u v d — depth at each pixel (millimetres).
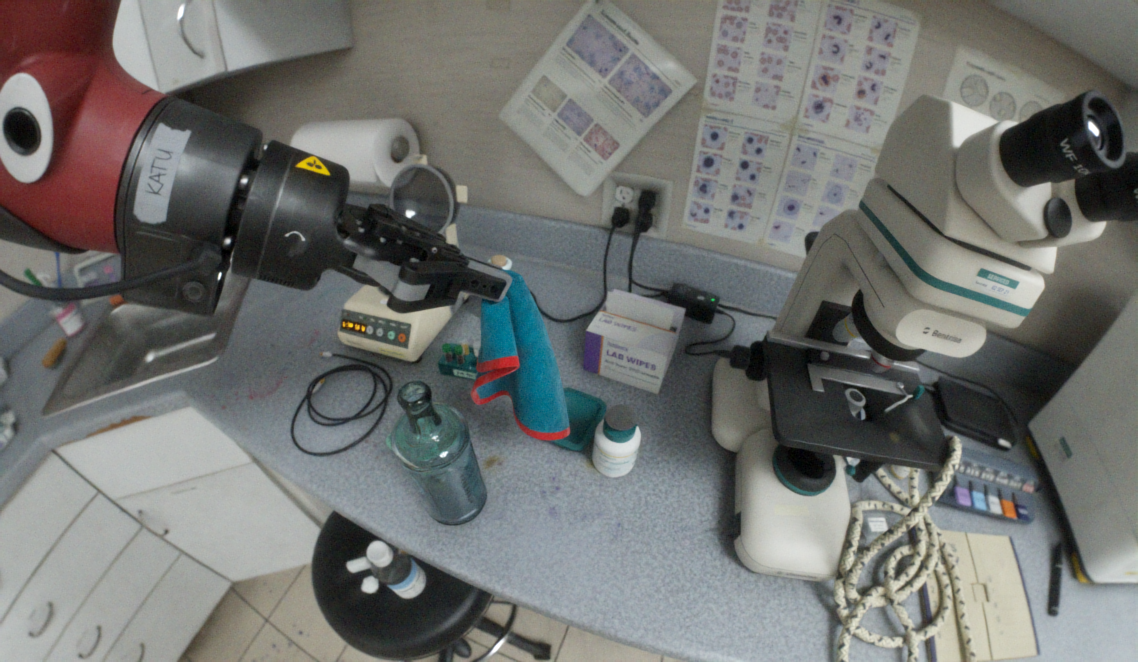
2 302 483
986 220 161
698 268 732
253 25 457
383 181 707
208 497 695
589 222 776
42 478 397
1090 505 306
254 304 714
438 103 711
